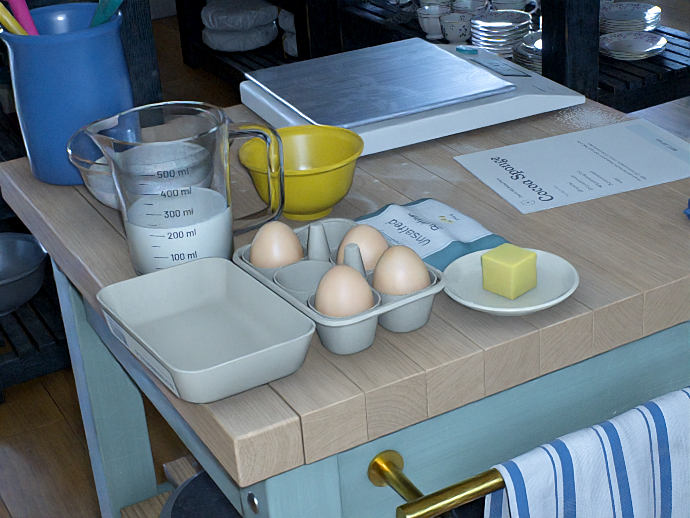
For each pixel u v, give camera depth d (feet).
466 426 3.137
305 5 11.717
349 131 3.669
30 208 3.877
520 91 4.171
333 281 2.844
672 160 3.788
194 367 2.854
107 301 3.012
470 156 3.936
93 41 3.790
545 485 3.006
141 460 4.575
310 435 2.721
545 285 3.097
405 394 2.812
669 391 3.470
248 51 14.291
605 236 3.364
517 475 2.963
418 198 3.682
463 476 3.197
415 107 3.999
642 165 3.770
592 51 8.473
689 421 3.178
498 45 9.339
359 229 3.045
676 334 3.398
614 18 9.787
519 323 2.977
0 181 4.205
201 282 3.145
